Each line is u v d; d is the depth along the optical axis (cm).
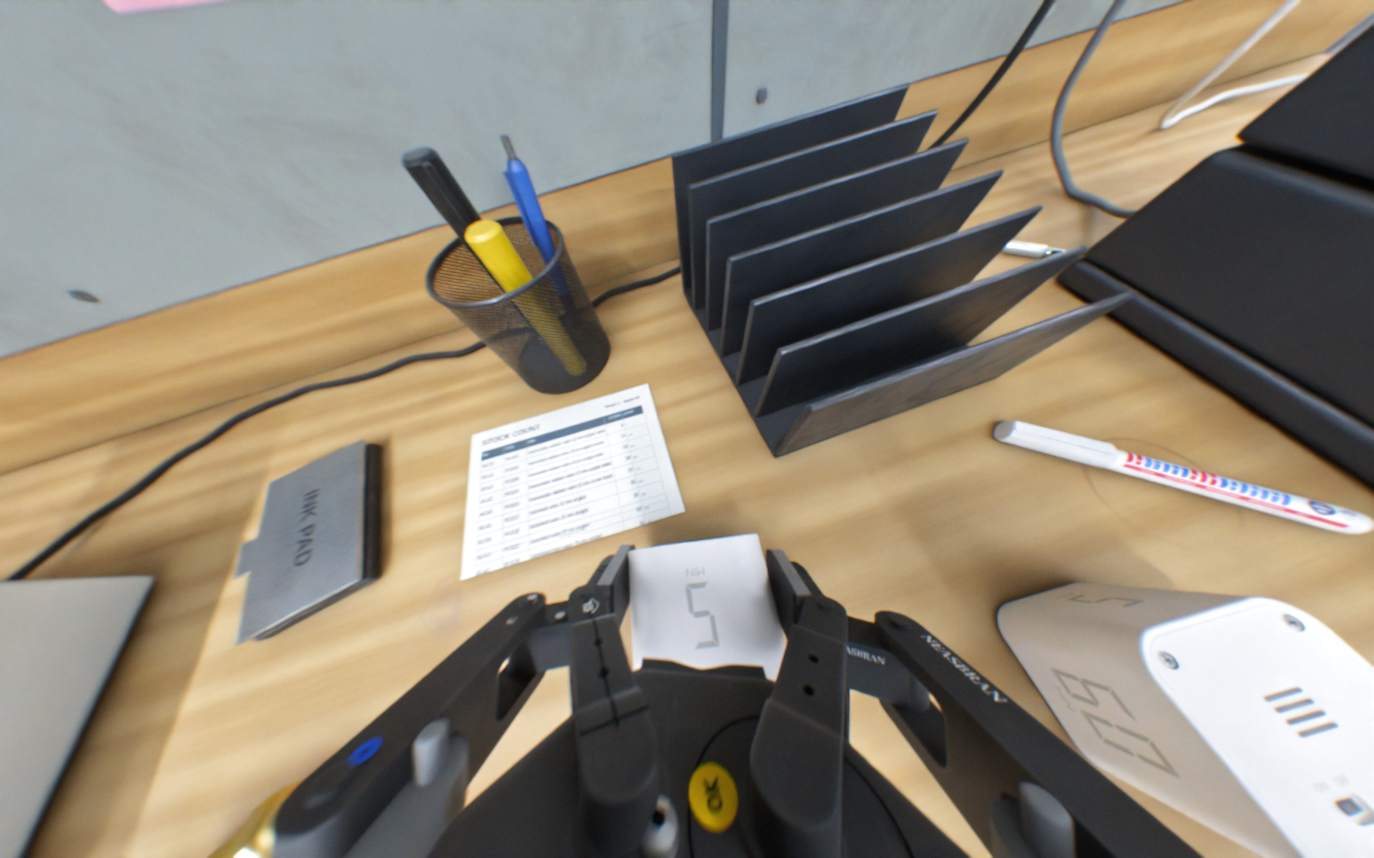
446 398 25.0
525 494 19.7
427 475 21.6
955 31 21.4
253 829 11.8
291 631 17.5
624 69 17.8
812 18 18.5
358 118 16.2
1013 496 16.3
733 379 21.7
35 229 15.9
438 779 5.3
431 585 17.8
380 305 24.9
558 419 22.3
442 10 14.3
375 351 28.3
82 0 11.6
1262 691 8.6
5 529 24.0
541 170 20.7
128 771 15.2
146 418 26.8
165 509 23.0
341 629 17.3
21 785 14.2
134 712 16.5
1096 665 10.3
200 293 20.4
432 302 26.1
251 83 14.3
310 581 17.3
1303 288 14.5
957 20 20.9
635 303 27.9
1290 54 33.0
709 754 5.1
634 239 27.1
